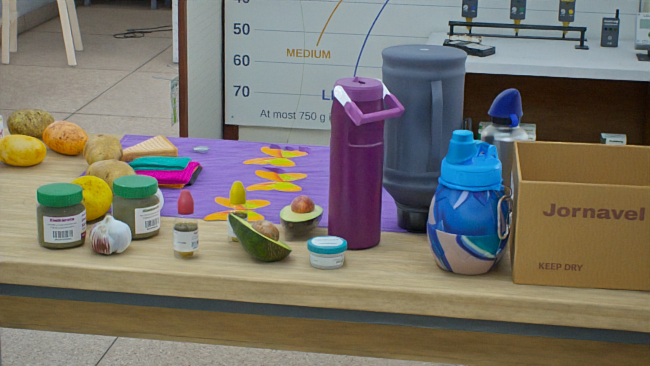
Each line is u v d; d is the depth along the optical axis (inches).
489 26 153.17
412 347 78.80
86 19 346.92
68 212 76.37
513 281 72.78
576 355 77.36
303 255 76.58
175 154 95.49
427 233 74.66
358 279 73.03
